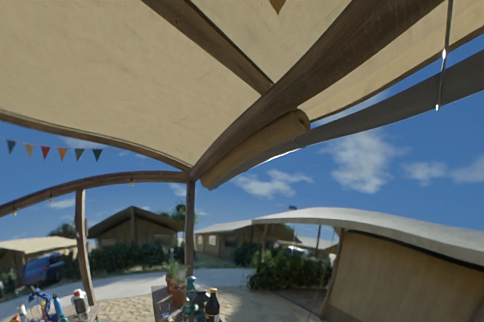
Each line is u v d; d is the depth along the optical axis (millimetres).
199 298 908
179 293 1183
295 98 197
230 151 761
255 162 813
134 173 1141
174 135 808
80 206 1072
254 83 209
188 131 736
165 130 739
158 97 371
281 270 4359
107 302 3329
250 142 578
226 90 304
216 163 969
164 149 1065
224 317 2911
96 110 391
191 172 1261
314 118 290
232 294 4093
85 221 1234
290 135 399
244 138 570
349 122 195
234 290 4404
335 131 271
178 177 1336
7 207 569
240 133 523
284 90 181
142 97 356
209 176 1155
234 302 3599
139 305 3225
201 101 406
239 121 453
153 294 1480
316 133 341
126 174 1113
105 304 3221
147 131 749
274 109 285
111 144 847
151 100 391
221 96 351
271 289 4594
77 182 910
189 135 789
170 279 1450
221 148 716
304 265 4700
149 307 3154
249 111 364
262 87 219
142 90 302
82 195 1022
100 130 653
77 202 1033
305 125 323
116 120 550
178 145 964
